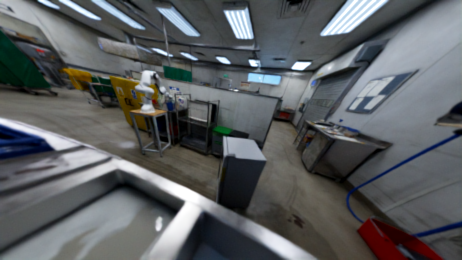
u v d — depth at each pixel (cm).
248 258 50.9
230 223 47.8
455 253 129.9
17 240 50.5
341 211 167.4
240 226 47.3
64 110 340.6
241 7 232.4
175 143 264.8
